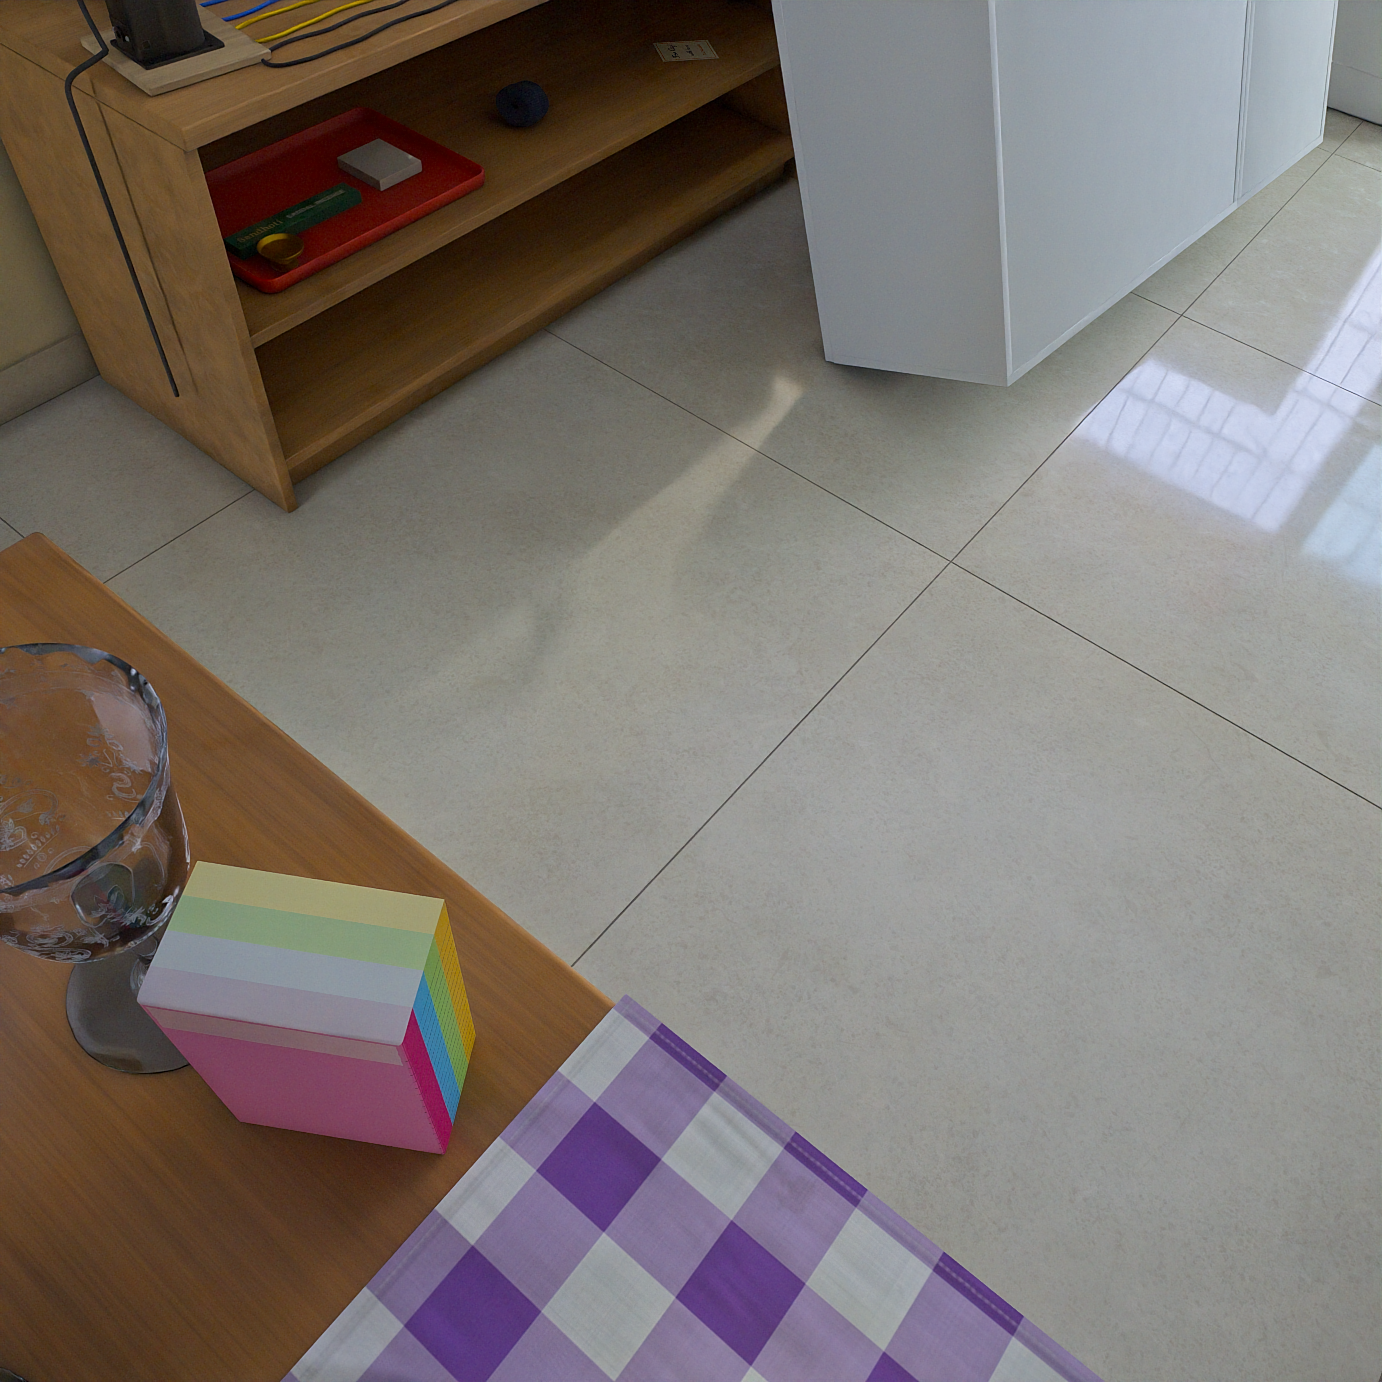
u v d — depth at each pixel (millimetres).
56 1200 366
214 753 473
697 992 1210
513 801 1337
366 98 1762
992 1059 1188
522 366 1829
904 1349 357
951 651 1525
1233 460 1810
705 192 2042
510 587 1540
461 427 1730
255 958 307
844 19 1513
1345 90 2561
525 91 1693
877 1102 1152
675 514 1647
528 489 1658
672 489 1679
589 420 1760
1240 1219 1108
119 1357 341
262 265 1473
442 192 1608
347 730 1381
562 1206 375
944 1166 1119
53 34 1254
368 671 1438
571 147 1714
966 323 1655
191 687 492
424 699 1417
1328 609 1623
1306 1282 1077
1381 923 1318
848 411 1817
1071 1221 1096
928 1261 373
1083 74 1560
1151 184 1787
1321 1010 1247
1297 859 1363
